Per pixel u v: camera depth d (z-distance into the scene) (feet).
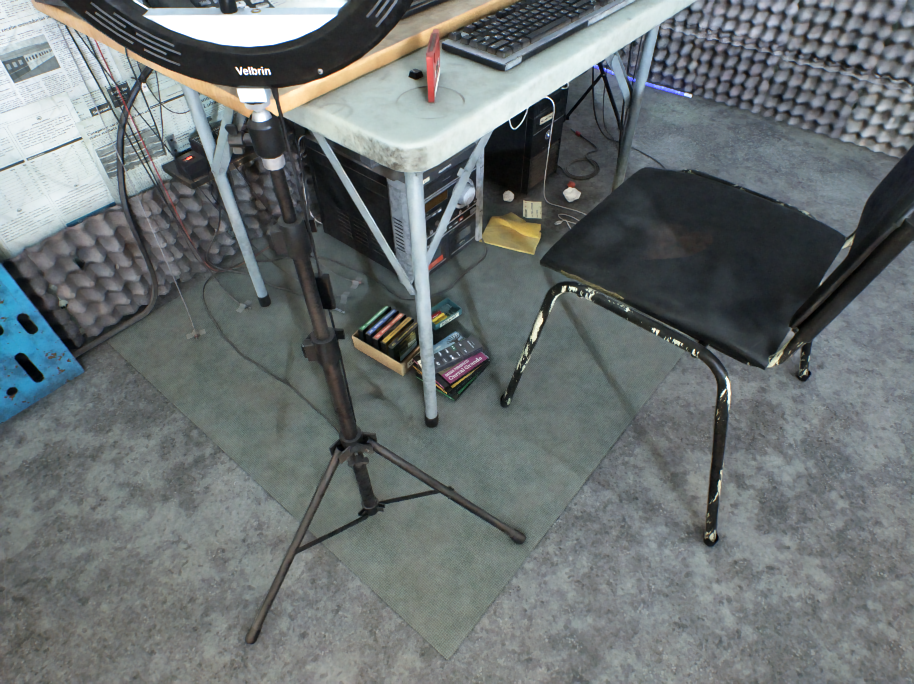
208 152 4.144
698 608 3.567
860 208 6.276
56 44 3.937
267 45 1.645
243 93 1.744
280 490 4.083
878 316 5.206
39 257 4.425
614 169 6.795
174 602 3.599
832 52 6.741
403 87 2.919
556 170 6.678
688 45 7.746
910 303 5.314
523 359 4.059
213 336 5.052
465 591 3.625
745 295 3.242
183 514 3.981
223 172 4.279
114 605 3.588
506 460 4.236
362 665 3.365
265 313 5.235
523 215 6.204
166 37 1.618
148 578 3.696
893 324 5.140
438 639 3.443
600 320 5.165
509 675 3.328
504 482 4.119
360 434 3.183
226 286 5.472
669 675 3.326
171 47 1.638
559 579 3.685
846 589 3.639
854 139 7.149
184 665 3.367
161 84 4.594
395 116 2.723
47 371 4.569
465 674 3.332
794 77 7.135
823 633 3.471
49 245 4.505
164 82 4.605
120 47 3.144
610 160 6.923
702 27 7.431
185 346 4.976
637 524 3.924
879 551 3.797
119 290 4.995
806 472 4.179
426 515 3.957
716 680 3.309
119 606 3.584
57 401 4.613
